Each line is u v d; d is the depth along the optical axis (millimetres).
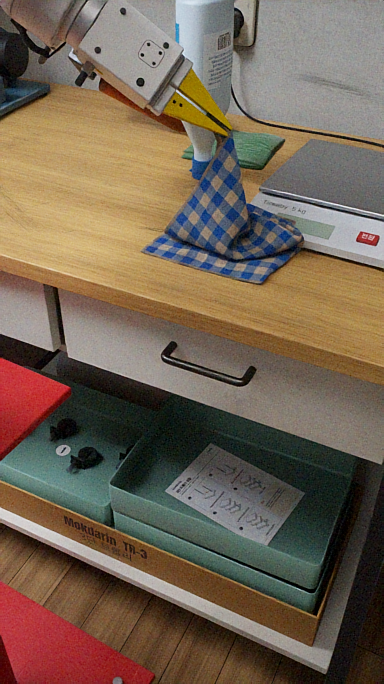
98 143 1064
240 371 746
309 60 1087
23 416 712
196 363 771
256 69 1135
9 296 857
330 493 1198
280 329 672
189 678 1227
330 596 1166
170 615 1325
